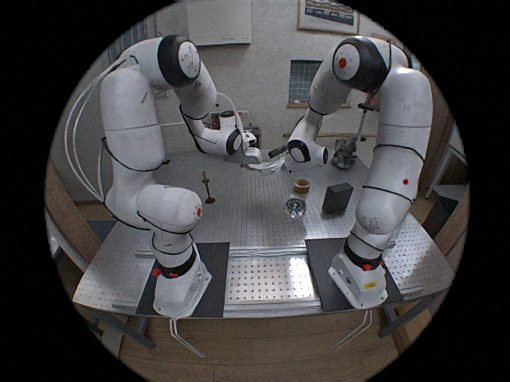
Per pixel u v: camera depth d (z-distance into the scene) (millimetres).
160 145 378
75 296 585
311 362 995
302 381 914
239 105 1634
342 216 931
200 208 433
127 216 407
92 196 2177
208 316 543
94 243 878
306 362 997
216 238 834
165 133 1754
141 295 589
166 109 1615
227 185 1175
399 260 713
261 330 1157
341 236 829
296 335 1125
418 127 315
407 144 335
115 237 837
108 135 317
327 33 1290
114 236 842
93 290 620
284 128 1782
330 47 1357
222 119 703
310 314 583
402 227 856
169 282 533
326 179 1205
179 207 387
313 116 687
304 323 1183
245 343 1095
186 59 321
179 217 387
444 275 629
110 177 2022
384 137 366
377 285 534
